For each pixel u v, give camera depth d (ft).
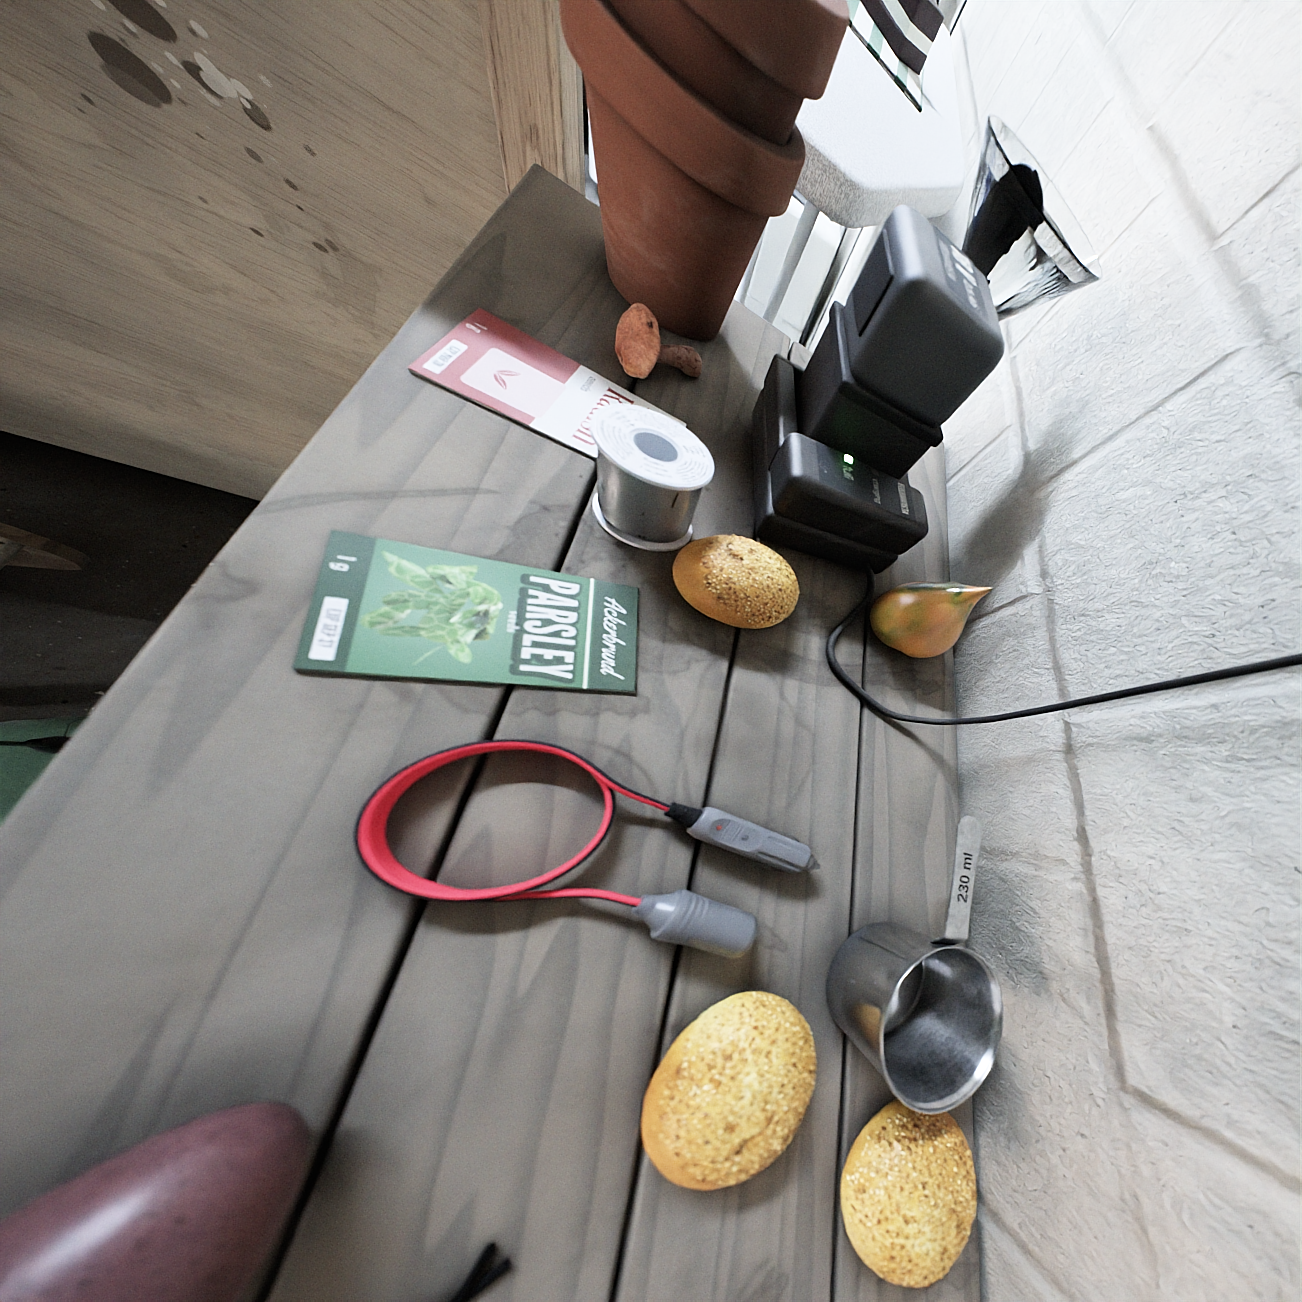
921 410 0.695
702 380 0.886
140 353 1.504
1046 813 0.769
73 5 0.817
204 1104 0.350
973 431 1.286
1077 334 1.002
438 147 0.972
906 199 1.196
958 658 1.087
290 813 0.419
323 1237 0.362
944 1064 0.598
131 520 2.071
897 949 0.614
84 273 1.266
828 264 3.732
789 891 0.669
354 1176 0.379
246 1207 0.282
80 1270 0.234
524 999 0.471
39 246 1.206
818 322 4.127
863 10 1.394
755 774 0.695
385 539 0.523
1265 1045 0.472
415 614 0.511
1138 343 0.847
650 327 0.718
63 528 1.956
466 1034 0.440
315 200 1.074
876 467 0.811
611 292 0.823
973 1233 0.669
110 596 1.972
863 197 1.027
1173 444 0.733
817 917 0.681
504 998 0.462
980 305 0.584
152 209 1.111
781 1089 0.479
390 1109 0.400
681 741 0.646
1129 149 1.003
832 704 0.823
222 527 2.230
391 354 0.585
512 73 0.806
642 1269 0.459
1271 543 0.579
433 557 0.538
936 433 0.738
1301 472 0.569
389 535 0.526
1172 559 0.687
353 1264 0.366
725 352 0.948
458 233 1.122
